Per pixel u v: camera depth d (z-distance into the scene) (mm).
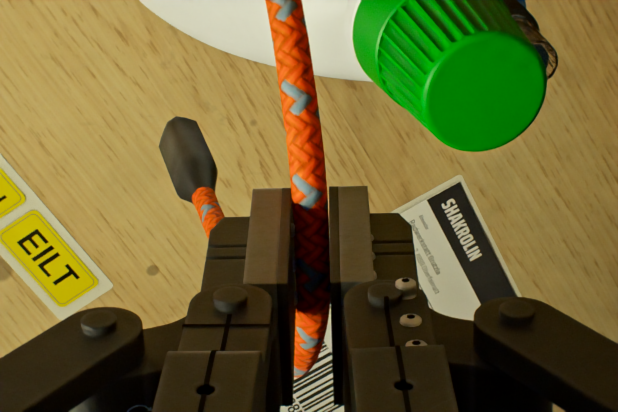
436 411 171
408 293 205
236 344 196
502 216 689
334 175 656
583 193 694
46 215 629
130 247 647
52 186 624
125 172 629
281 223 231
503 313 198
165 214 644
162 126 623
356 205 236
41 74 598
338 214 233
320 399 713
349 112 642
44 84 601
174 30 604
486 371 198
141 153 627
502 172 677
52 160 618
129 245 647
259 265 218
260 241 225
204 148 383
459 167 670
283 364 219
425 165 665
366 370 180
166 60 609
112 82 608
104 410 200
